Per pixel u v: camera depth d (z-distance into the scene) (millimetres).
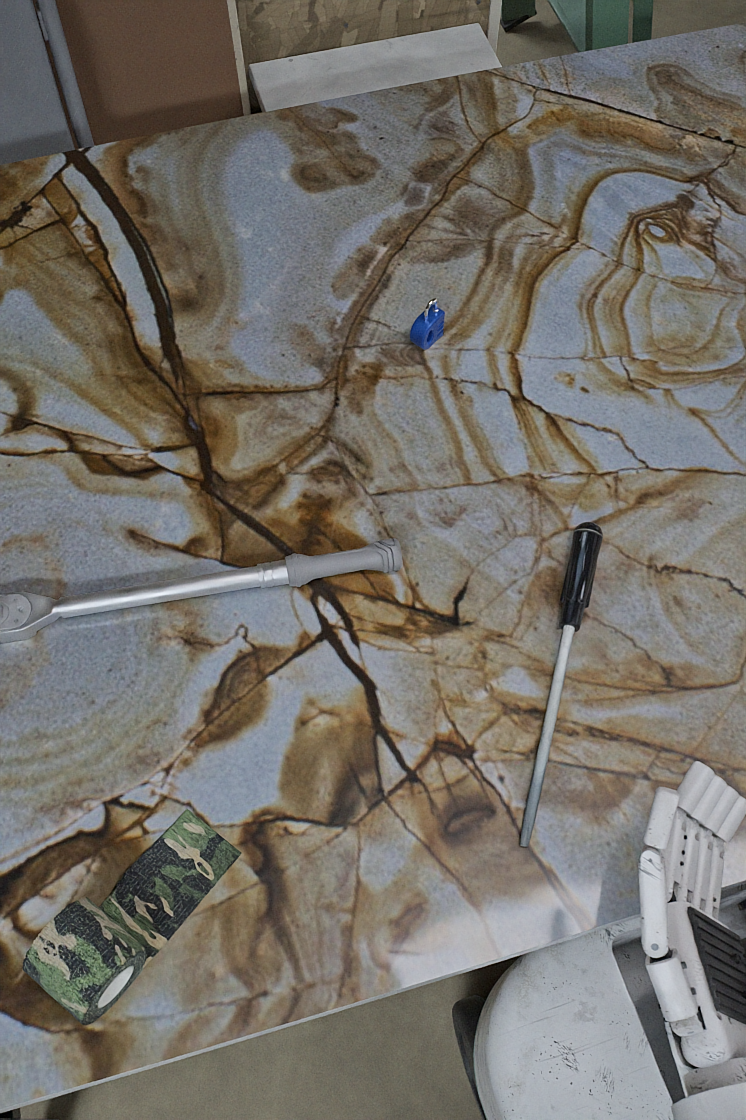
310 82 1539
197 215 983
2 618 769
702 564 812
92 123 1517
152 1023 659
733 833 667
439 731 749
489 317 926
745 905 1231
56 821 719
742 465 855
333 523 829
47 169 1012
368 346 911
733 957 609
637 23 1805
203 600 797
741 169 1014
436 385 891
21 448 861
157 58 1471
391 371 898
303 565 786
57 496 840
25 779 732
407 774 735
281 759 740
